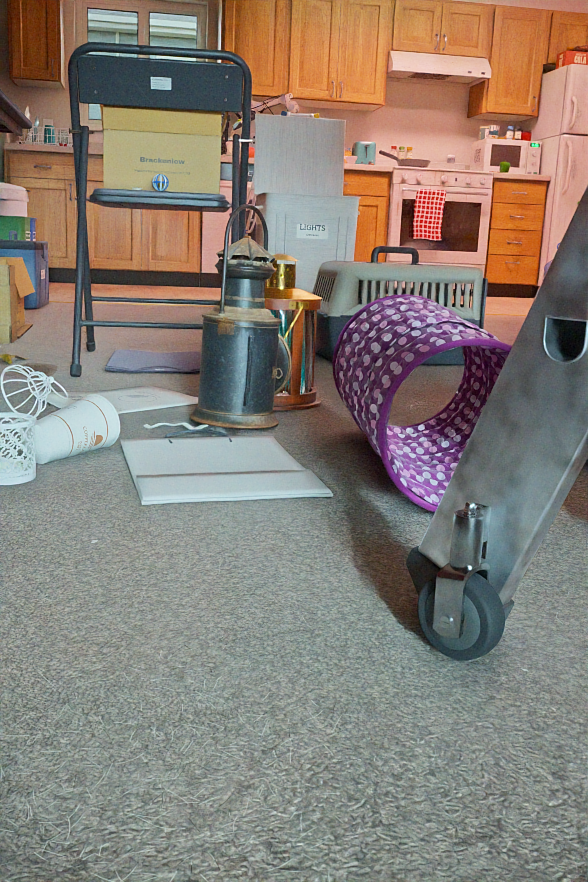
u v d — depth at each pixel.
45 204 5.787
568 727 0.619
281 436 1.512
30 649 0.701
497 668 0.702
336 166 4.016
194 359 2.330
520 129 6.438
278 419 1.657
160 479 1.171
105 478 1.204
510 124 6.820
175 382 2.033
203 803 0.518
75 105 2.103
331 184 4.025
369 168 6.082
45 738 0.578
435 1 6.206
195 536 0.984
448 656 0.713
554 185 6.299
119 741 0.578
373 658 0.710
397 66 6.142
